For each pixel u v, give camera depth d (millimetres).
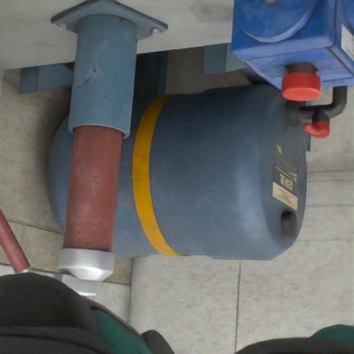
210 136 1068
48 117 1276
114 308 1460
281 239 1122
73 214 845
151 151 1113
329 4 625
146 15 894
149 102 1192
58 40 998
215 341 1410
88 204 842
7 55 1069
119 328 120
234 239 1086
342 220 1351
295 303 1356
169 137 1107
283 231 1118
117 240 1185
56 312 101
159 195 1105
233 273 1424
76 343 93
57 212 1199
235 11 656
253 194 1045
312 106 1150
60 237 1298
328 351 93
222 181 1049
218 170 1051
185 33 943
